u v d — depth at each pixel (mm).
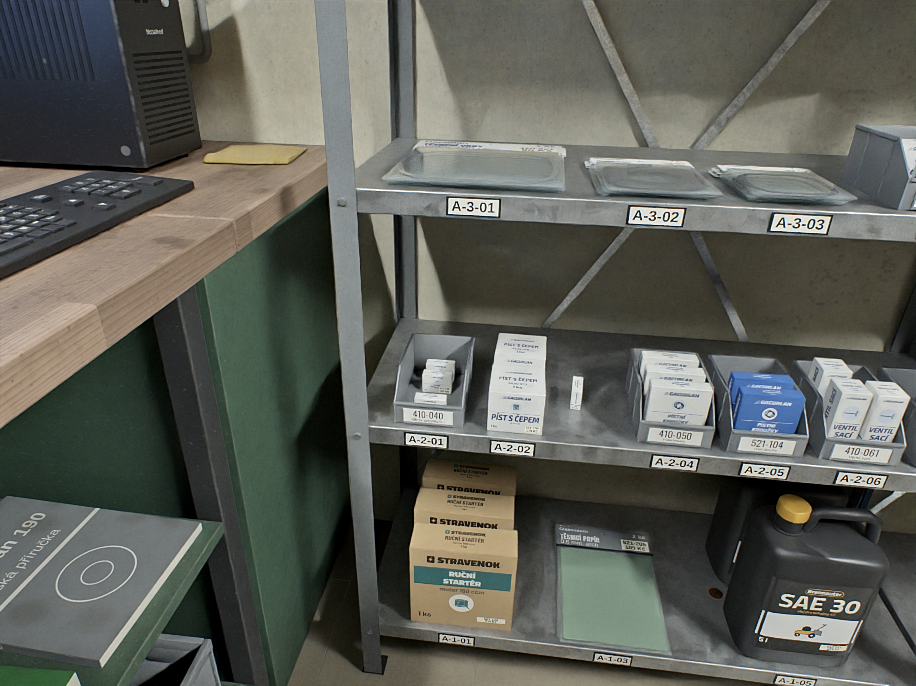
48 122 885
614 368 1112
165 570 772
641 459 905
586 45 1033
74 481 928
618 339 1215
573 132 1097
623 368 1112
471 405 995
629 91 1043
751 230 738
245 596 963
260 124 1160
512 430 929
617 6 1002
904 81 999
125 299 531
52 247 590
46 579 755
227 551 896
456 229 1204
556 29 1028
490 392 903
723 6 984
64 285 529
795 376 985
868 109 1024
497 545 1070
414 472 1473
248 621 982
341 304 846
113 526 836
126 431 870
